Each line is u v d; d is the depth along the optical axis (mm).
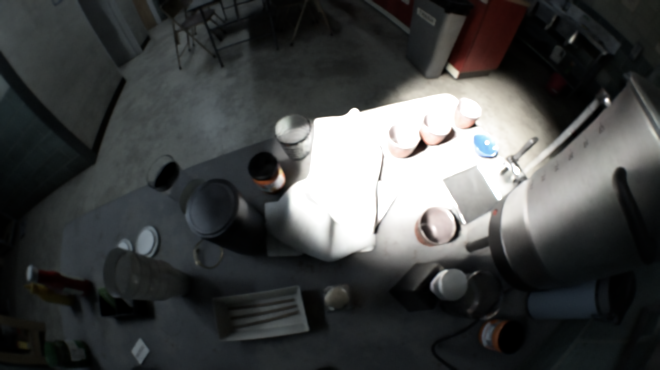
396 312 369
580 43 1562
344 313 370
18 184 763
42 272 184
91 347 243
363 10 2586
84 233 400
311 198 443
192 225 285
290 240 402
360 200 452
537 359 277
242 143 1464
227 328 335
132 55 2336
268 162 430
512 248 280
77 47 1039
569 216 176
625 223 101
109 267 226
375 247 431
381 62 1924
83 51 1146
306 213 416
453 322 353
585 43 1579
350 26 2304
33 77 540
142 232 414
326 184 440
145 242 403
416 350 331
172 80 1902
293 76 1810
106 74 1606
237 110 1621
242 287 386
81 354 199
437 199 481
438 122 534
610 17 1011
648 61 740
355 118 547
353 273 407
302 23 2360
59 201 1169
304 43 2097
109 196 1237
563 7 1590
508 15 1237
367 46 2067
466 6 1156
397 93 1711
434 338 340
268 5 1606
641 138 80
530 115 1688
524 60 2251
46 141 855
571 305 222
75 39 980
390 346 338
